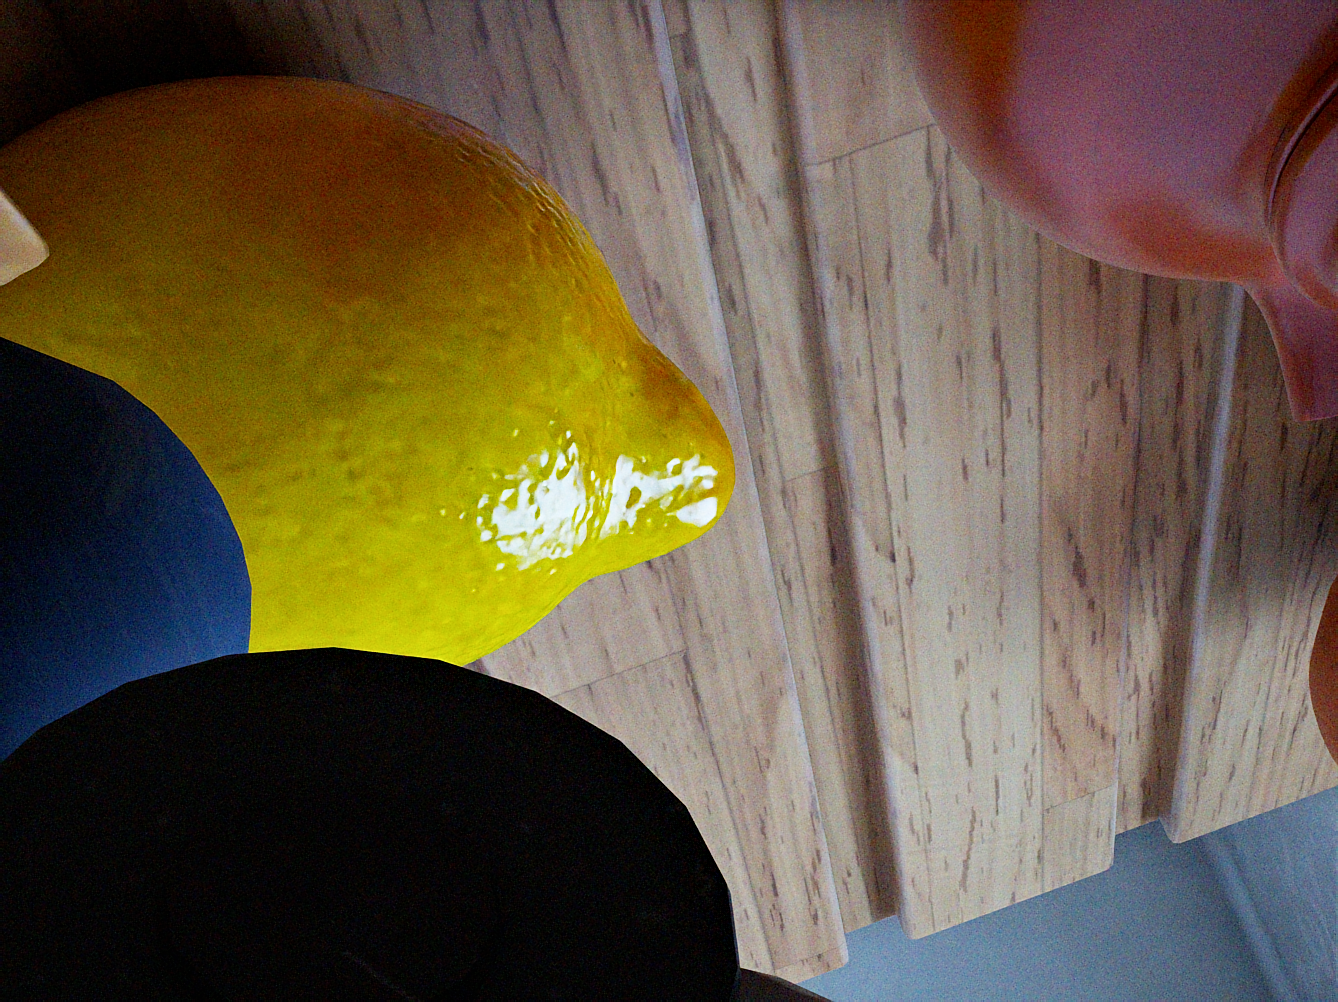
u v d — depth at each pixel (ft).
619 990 0.191
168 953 0.188
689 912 0.197
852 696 1.661
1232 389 1.443
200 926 0.189
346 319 0.869
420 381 0.875
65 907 0.192
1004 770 1.791
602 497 0.932
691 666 1.511
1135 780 1.953
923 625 1.563
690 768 1.625
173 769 0.202
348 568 0.885
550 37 1.024
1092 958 4.377
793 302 1.256
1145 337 1.395
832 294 1.238
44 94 0.961
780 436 1.359
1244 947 4.362
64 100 0.967
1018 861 1.945
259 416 0.863
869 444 1.365
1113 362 1.375
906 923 1.987
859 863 1.912
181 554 0.291
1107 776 1.861
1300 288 0.933
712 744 1.607
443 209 0.895
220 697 0.208
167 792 0.200
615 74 1.055
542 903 0.196
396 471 0.876
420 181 0.897
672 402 0.947
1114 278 1.306
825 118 1.123
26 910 0.191
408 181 0.895
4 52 0.937
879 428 1.355
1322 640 1.542
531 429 0.896
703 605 1.453
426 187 0.897
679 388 0.953
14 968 0.187
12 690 0.272
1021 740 1.757
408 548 0.887
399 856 0.196
